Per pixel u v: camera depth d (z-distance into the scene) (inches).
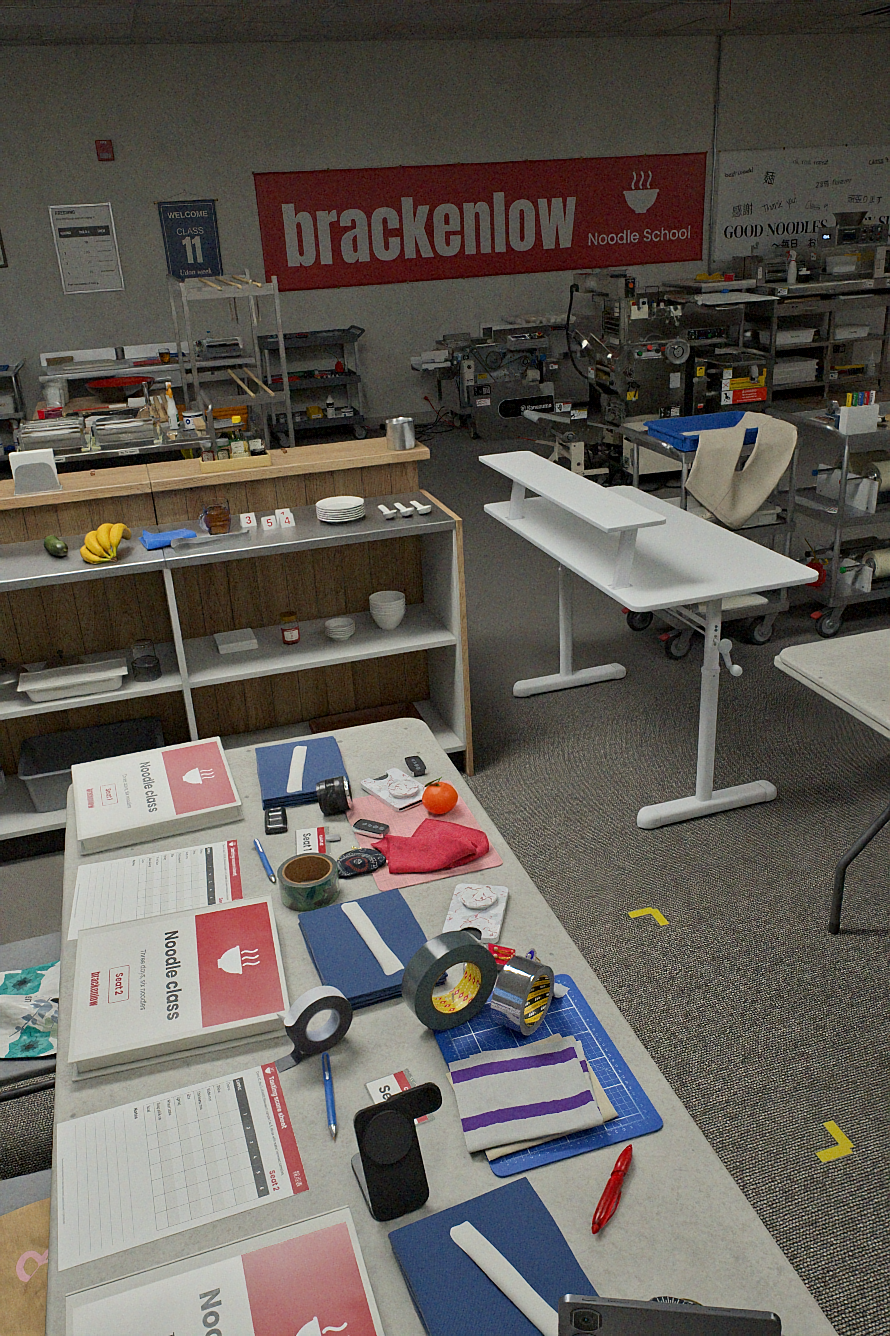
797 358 384.84
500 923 64.55
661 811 126.56
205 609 137.69
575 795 134.96
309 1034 55.64
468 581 213.91
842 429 165.15
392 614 135.41
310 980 61.29
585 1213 46.28
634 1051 54.89
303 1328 40.41
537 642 182.43
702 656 173.24
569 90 347.29
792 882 115.69
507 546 234.32
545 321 336.05
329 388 359.99
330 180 335.39
